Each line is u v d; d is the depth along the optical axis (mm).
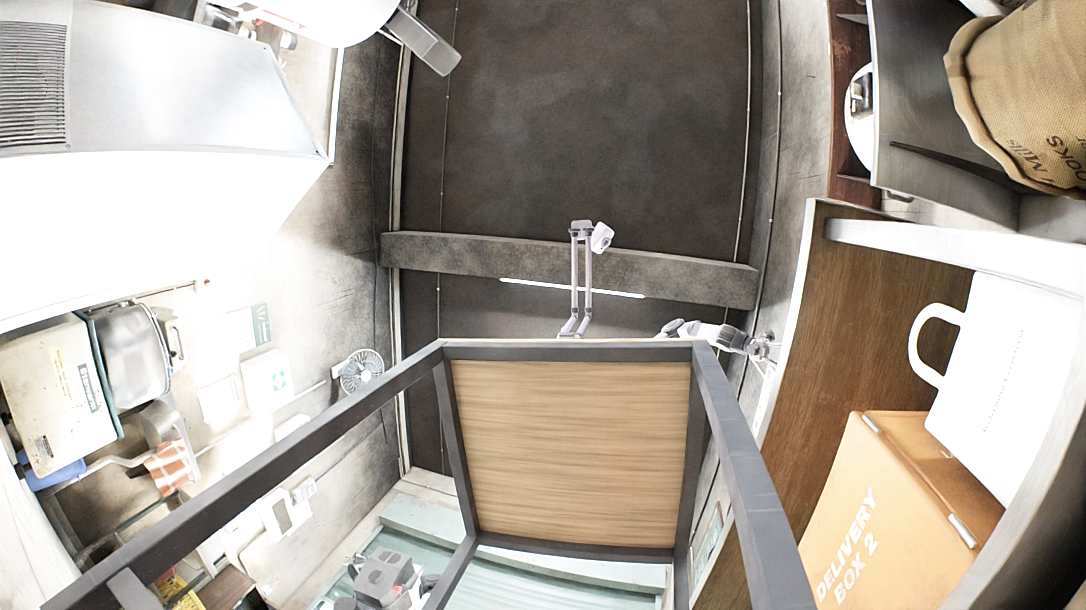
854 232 485
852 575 368
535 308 3501
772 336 933
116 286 562
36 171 228
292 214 2287
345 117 2572
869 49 963
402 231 3539
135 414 1297
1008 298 227
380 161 3109
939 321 561
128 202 438
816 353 654
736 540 787
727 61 2595
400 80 3104
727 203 2887
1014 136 219
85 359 717
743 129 2708
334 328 2876
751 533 257
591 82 2917
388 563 1605
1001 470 195
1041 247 144
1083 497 90
